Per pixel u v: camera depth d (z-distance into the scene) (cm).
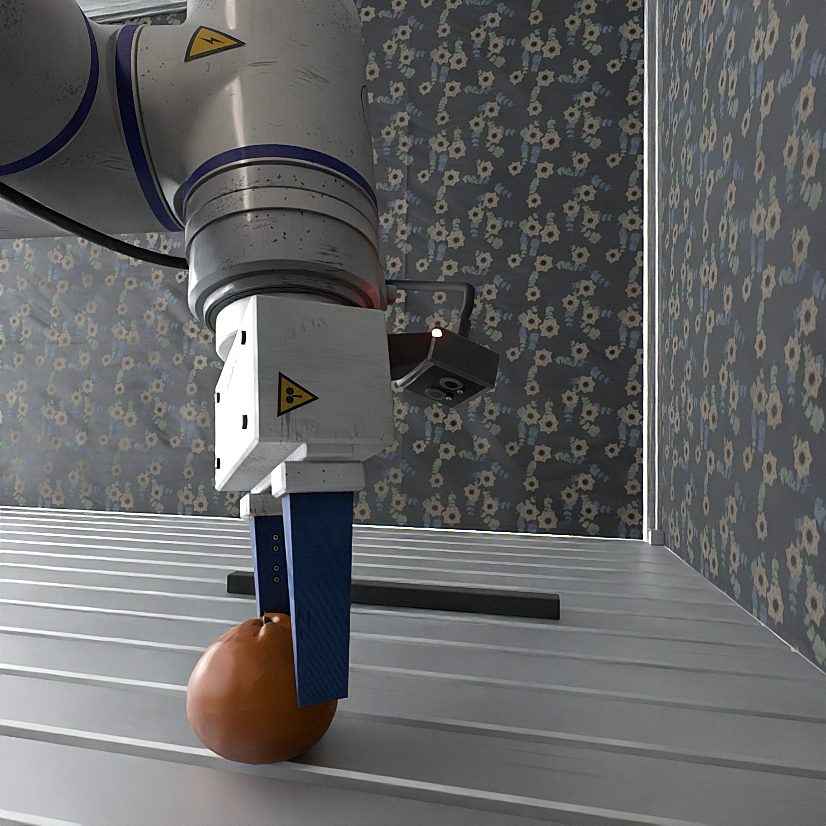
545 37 78.8
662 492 71.1
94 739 23.6
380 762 21.9
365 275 26.3
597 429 75.2
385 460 81.3
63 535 70.0
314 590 21.3
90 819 18.4
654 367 72.6
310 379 21.5
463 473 78.8
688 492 59.2
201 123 26.1
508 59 79.8
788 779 21.3
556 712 26.2
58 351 94.0
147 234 91.2
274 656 21.3
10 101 20.8
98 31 25.2
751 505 42.1
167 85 25.8
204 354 88.1
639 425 74.1
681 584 50.5
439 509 79.3
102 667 30.4
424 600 41.7
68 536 69.8
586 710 26.5
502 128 79.6
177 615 39.4
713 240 51.7
